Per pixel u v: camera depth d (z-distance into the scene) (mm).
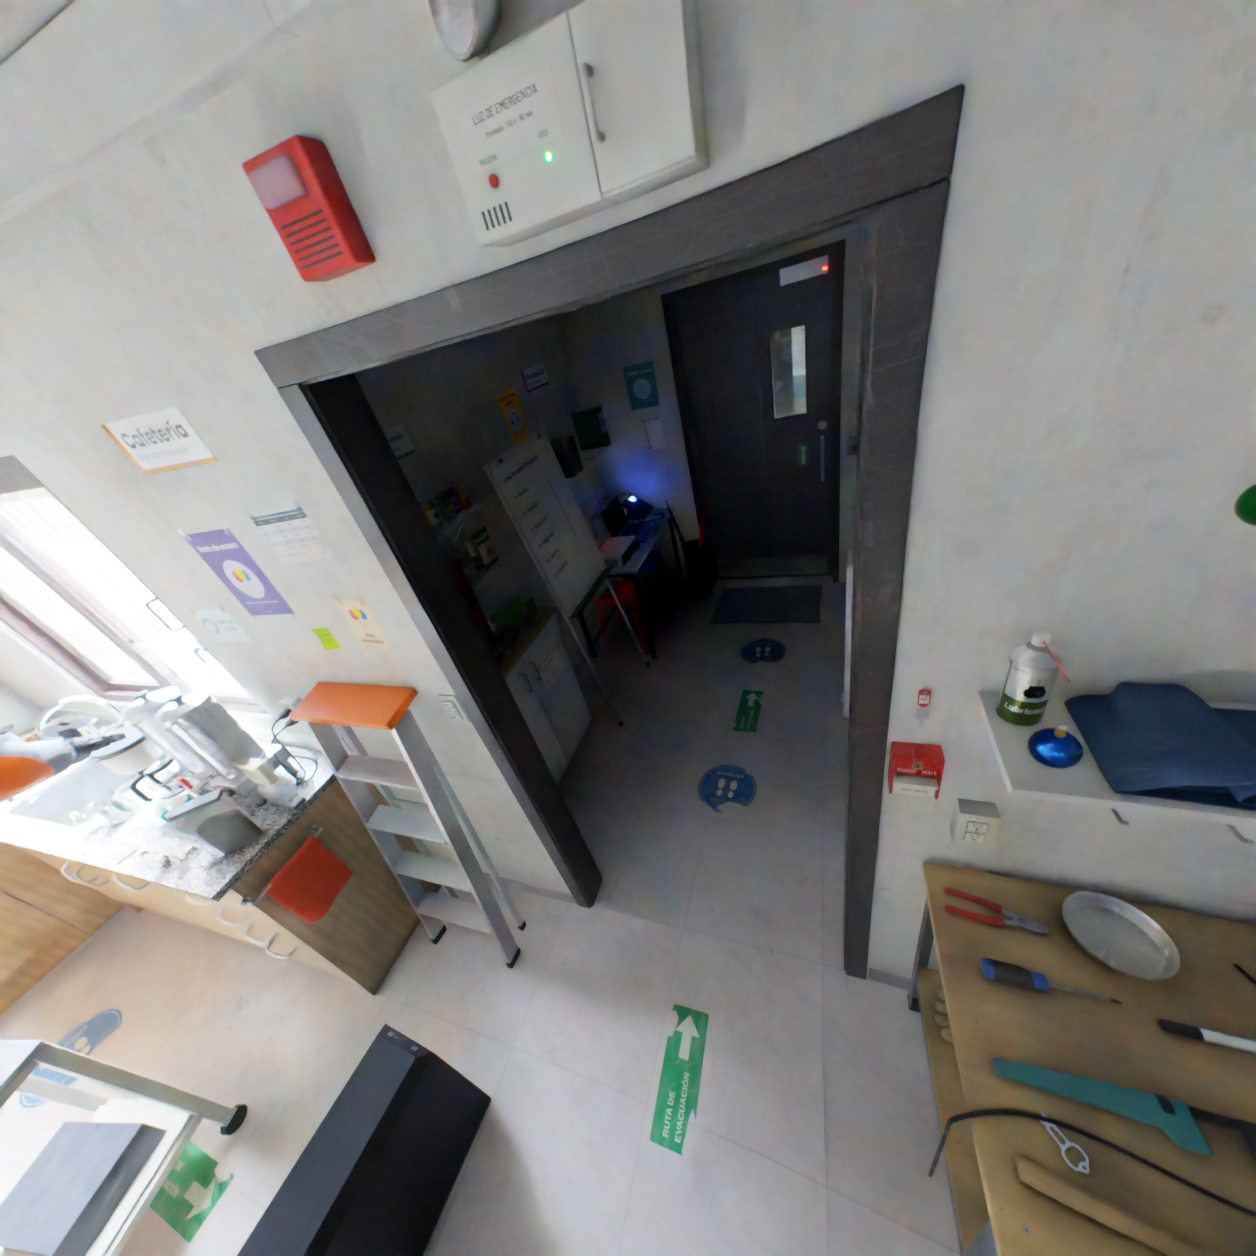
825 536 3634
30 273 1012
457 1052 1795
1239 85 468
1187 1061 877
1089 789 710
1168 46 467
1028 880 1124
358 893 1949
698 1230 1356
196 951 2406
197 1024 2125
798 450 3333
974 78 503
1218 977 951
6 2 657
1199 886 1011
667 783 2553
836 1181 1367
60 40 713
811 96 538
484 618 2124
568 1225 1417
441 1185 1479
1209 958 973
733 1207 1371
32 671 2460
